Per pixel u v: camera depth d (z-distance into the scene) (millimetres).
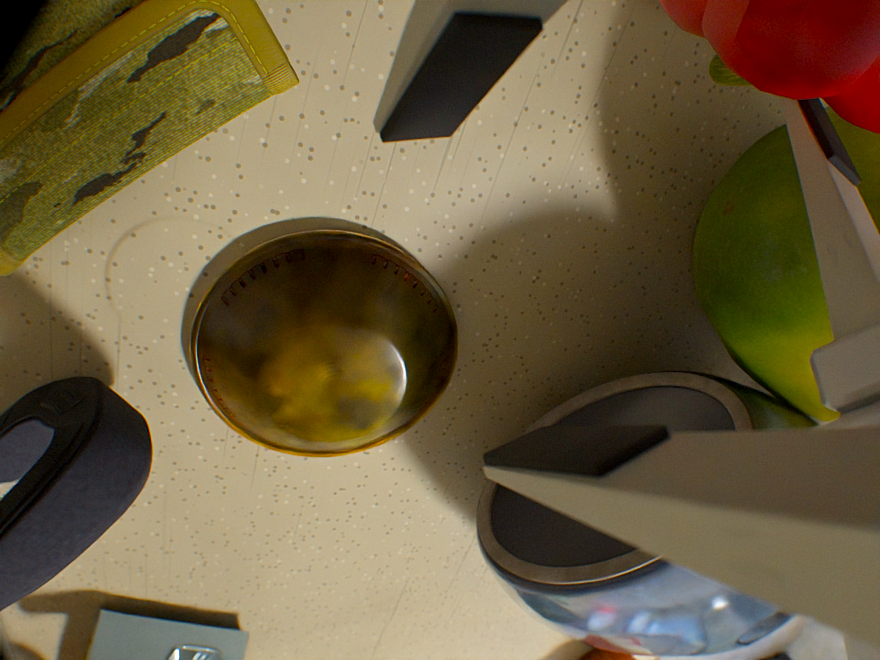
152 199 154
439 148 178
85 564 216
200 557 238
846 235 96
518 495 220
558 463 71
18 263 138
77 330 165
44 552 119
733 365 301
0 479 159
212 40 128
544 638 407
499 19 64
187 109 135
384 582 297
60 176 130
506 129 183
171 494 214
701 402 204
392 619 320
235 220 167
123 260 159
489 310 221
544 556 200
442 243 198
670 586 187
